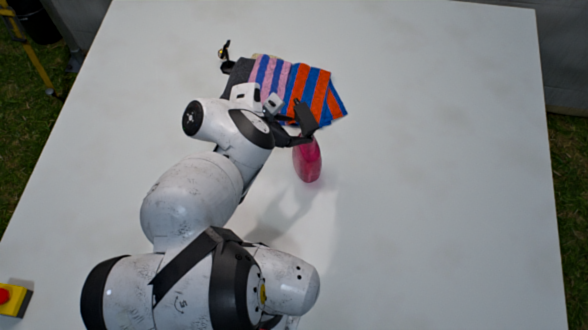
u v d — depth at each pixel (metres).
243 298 0.516
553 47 1.976
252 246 0.871
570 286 1.988
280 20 1.634
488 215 1.292
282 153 1.390
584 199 2.170
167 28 1.623
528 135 1.409
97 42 1.597
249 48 1.577
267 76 1.420
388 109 1.457
